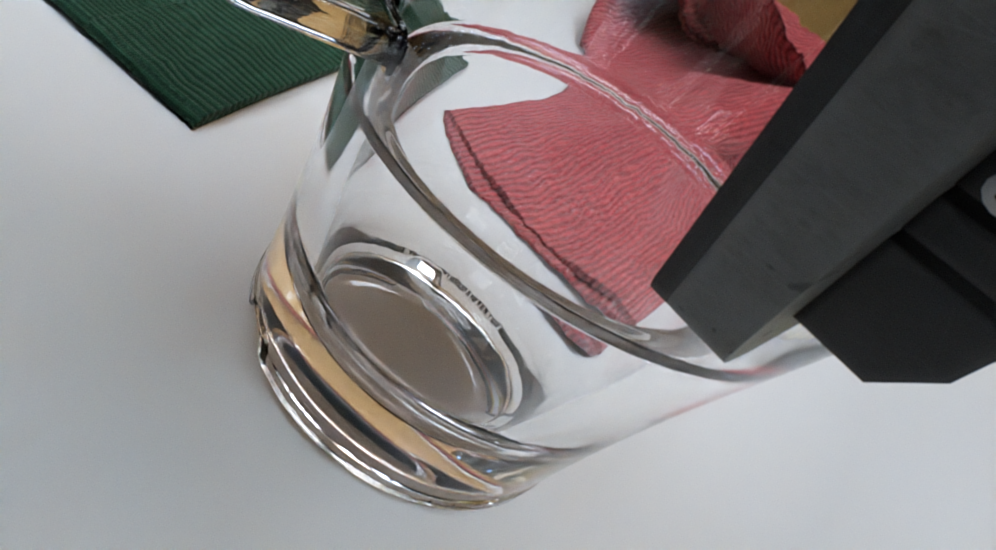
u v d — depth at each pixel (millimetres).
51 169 136
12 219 125
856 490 151
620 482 131
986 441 180
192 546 98
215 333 123
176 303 124
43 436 101
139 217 135
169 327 120
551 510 121
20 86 149
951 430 178
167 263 130
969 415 185
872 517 147
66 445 101
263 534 102
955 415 183
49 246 123
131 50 164
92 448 102
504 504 119
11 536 91
